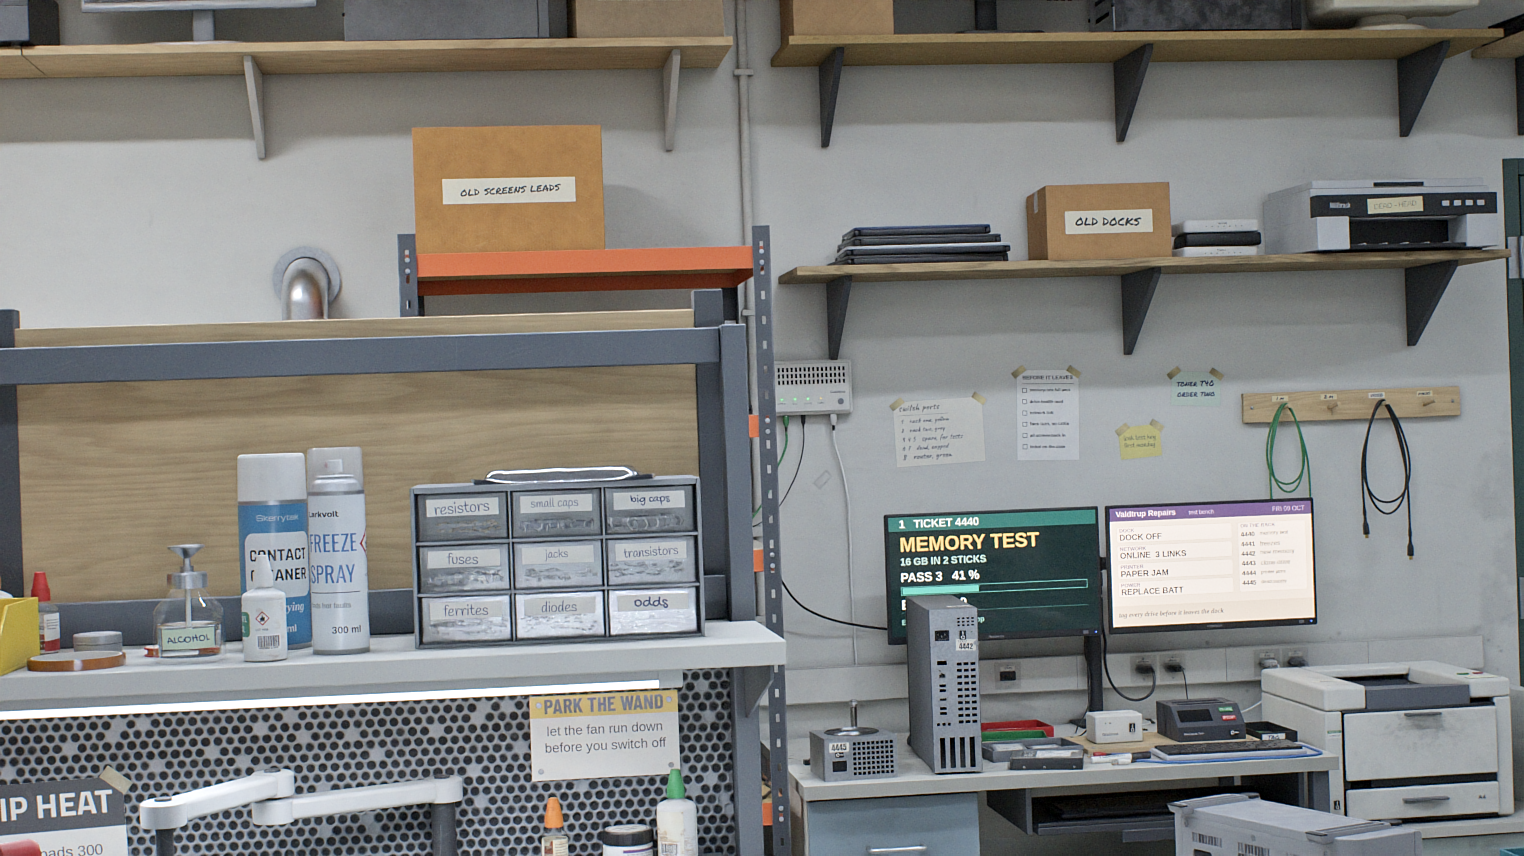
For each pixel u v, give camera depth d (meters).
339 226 4.969
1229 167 5.235
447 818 2.197
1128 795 4.806
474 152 4.462
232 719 2.206
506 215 4.471
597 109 5.044
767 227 4.458
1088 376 5.190
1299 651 5.219
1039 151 5.176
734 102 5.085
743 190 5.068
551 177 4.484
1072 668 5.150
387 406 2.265
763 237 4.457
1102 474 5.193
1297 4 4.998
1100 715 4.747
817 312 5.108
